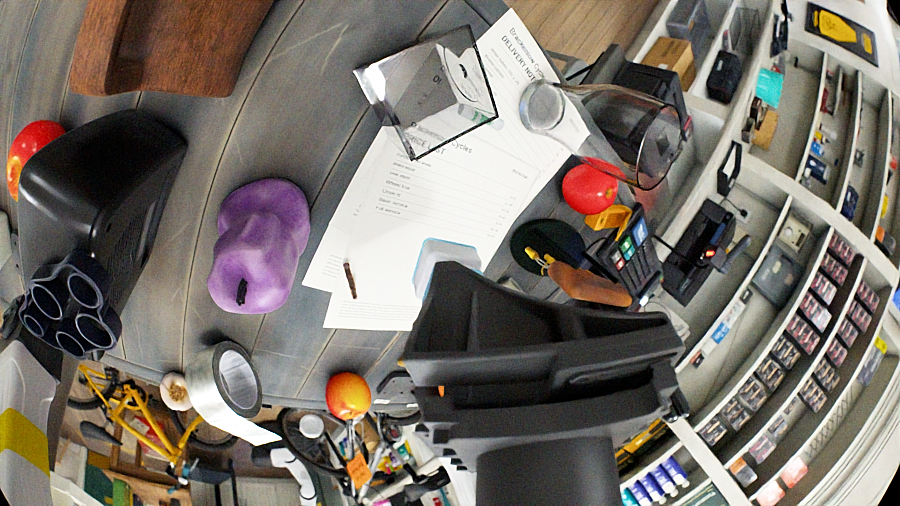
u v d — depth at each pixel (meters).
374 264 0.338
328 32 0.187
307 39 0.183
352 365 0.431
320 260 0.305
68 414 0.785
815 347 0.480
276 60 0.182
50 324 0.060
